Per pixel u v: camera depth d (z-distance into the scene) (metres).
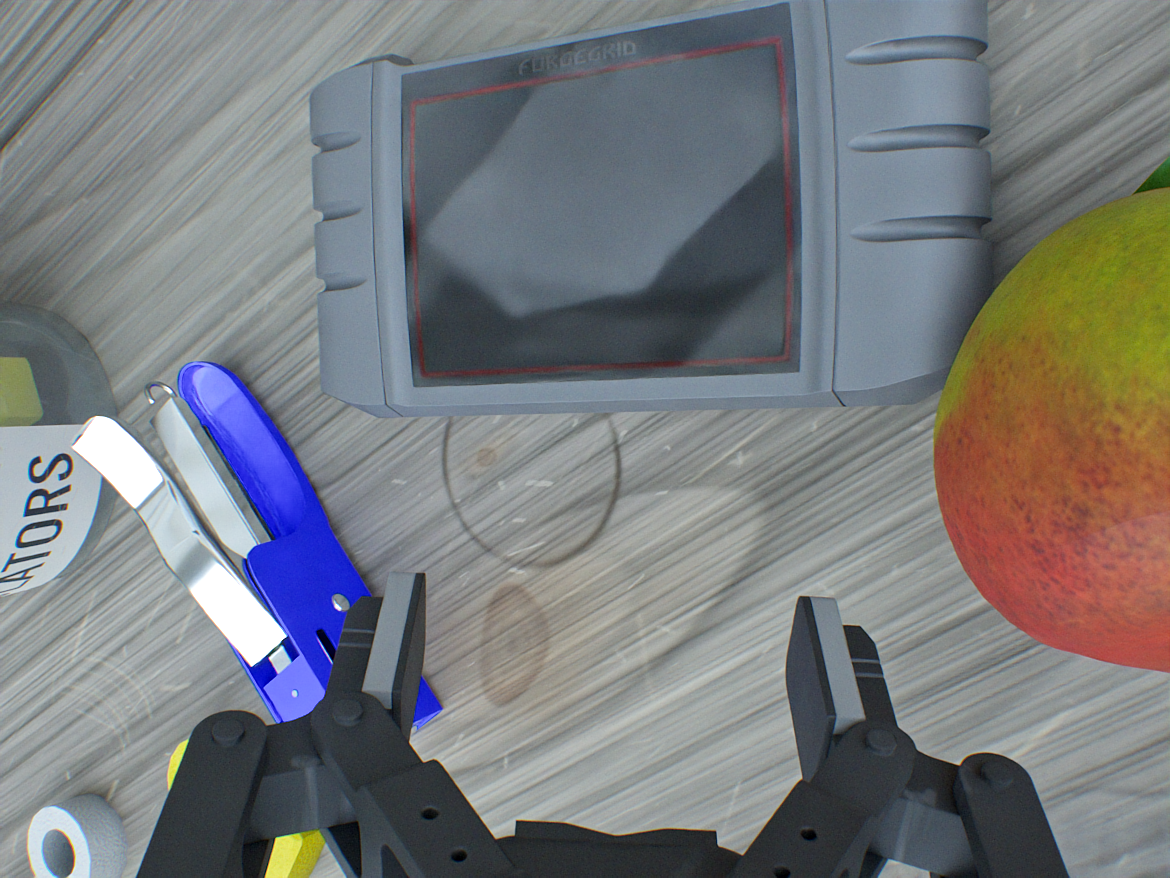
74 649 0.588
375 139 0.439
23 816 0.613
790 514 0.412
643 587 0.440
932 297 0.350
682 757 0.436
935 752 0.393
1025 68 0.370
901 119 0.350
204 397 0.526
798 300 0.369
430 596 0.485
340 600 0.477
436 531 0.482
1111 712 0.367
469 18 0.463
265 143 0.515
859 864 0.206
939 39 0.349
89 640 0.583
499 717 0.473
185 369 0.517
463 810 0.194
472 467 0.473
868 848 0.224
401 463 0.489
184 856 0.189
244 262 0.523
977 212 0.352
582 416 0.449
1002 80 0.373
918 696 0.395
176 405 0.488
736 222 0.377
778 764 0.419
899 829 0.220
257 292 0.521
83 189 0.569
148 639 0.563
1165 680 0.360
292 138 0.507
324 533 0.496
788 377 0.372
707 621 0.429
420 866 0.185
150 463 0.457
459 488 0.476
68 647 0.590
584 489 0.450
